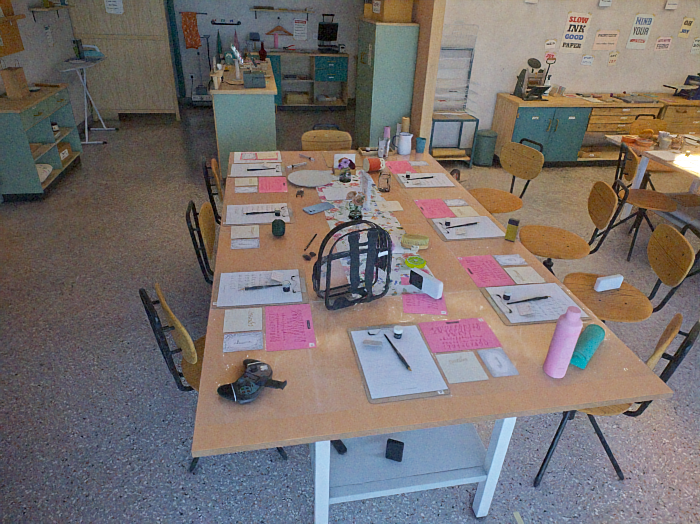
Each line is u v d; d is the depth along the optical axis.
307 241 2.162
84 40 6.124
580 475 2.036
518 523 1.839
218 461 2.020
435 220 2.405
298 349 1.520
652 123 4.483
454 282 1.910
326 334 1.591
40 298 2.974
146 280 3.201
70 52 5.933
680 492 1.986
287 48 7.476
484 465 1.738
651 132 4.008
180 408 2.261
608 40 5.546
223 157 4.581
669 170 4.312
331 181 2.835
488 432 2.215
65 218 3.958
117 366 2.486
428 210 2.522
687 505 1.936
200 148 5.752
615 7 5.373
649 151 3.680
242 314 1.664
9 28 4.380
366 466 1.726
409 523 1.821
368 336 1.582
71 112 4.961
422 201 2.626
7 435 2.088
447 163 5.657
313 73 7.493
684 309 3.174
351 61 7.937
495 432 1.635
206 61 7.537
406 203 2.595
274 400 1.330
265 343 1.538
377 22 4.664
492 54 5.383
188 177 4.895
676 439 2.226
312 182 2.774
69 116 4.977
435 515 1.853
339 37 7.719
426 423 1.286
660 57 5.773
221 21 7.299
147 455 2.031
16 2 4.651
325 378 1.413
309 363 1.466
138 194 4.458
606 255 3.797
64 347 2.594
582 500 1.935
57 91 4.569
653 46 5.687
